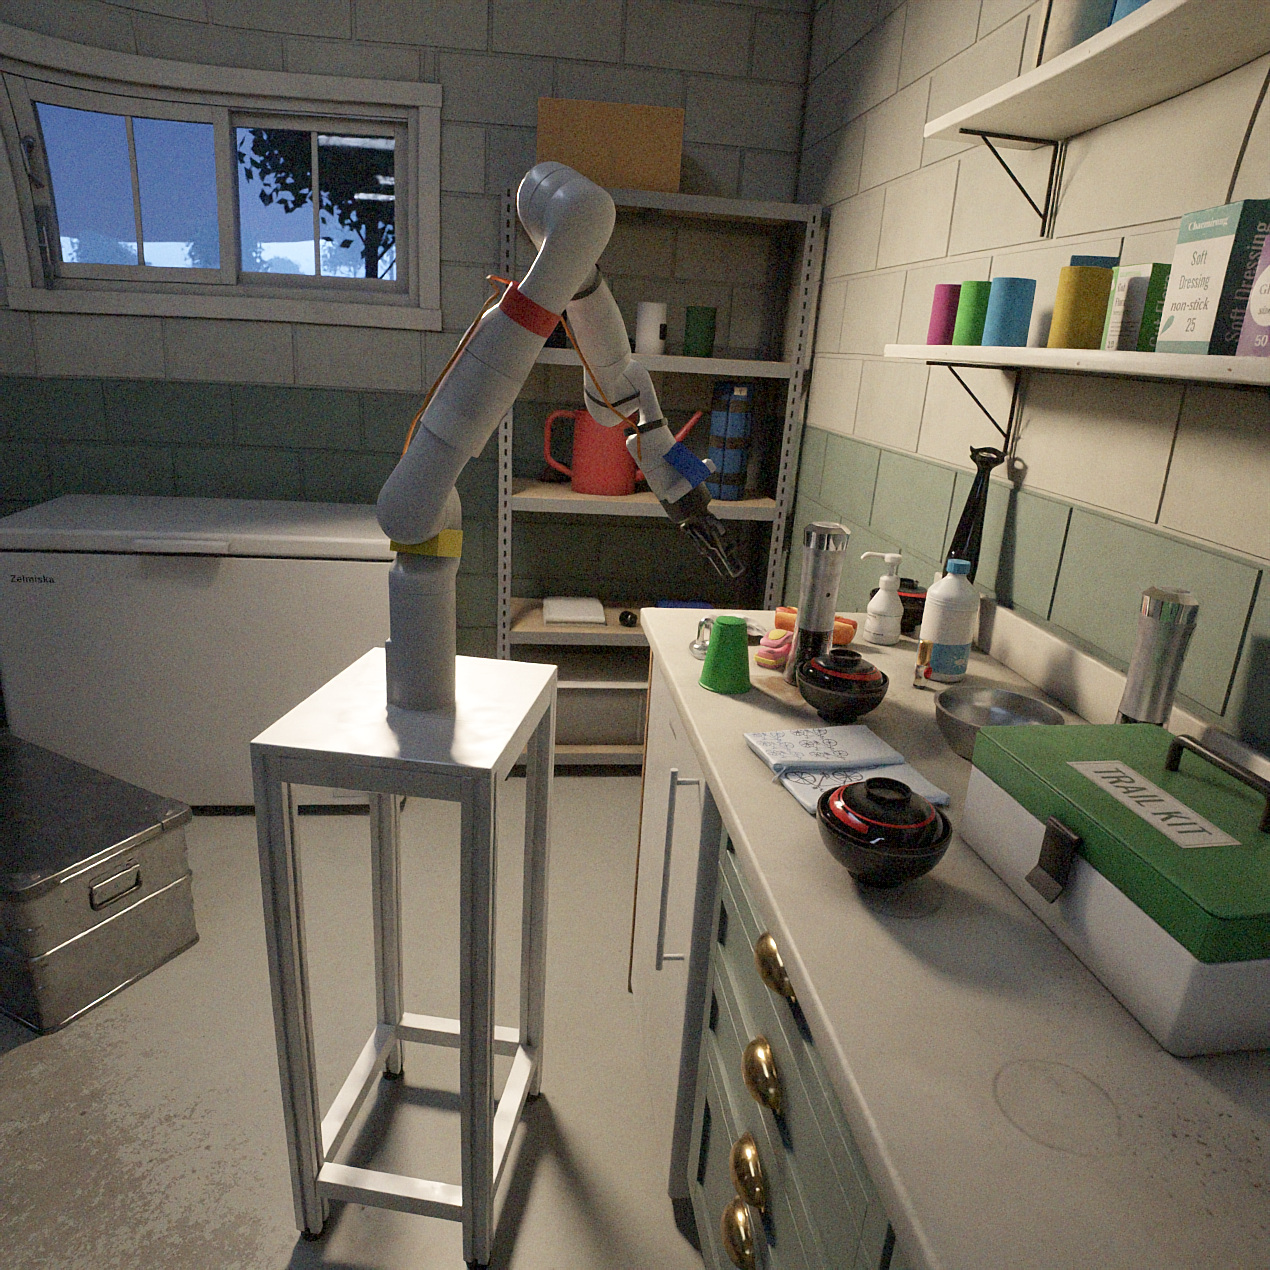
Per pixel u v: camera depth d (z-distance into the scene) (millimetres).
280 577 2446
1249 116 1076
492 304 2875
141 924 1959
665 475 1364
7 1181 1510
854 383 2349
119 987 1929
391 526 1186
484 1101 1286
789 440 2725
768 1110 986
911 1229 537
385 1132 1644
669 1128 1495
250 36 2557
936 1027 700
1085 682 1343
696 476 1334
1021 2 1568
